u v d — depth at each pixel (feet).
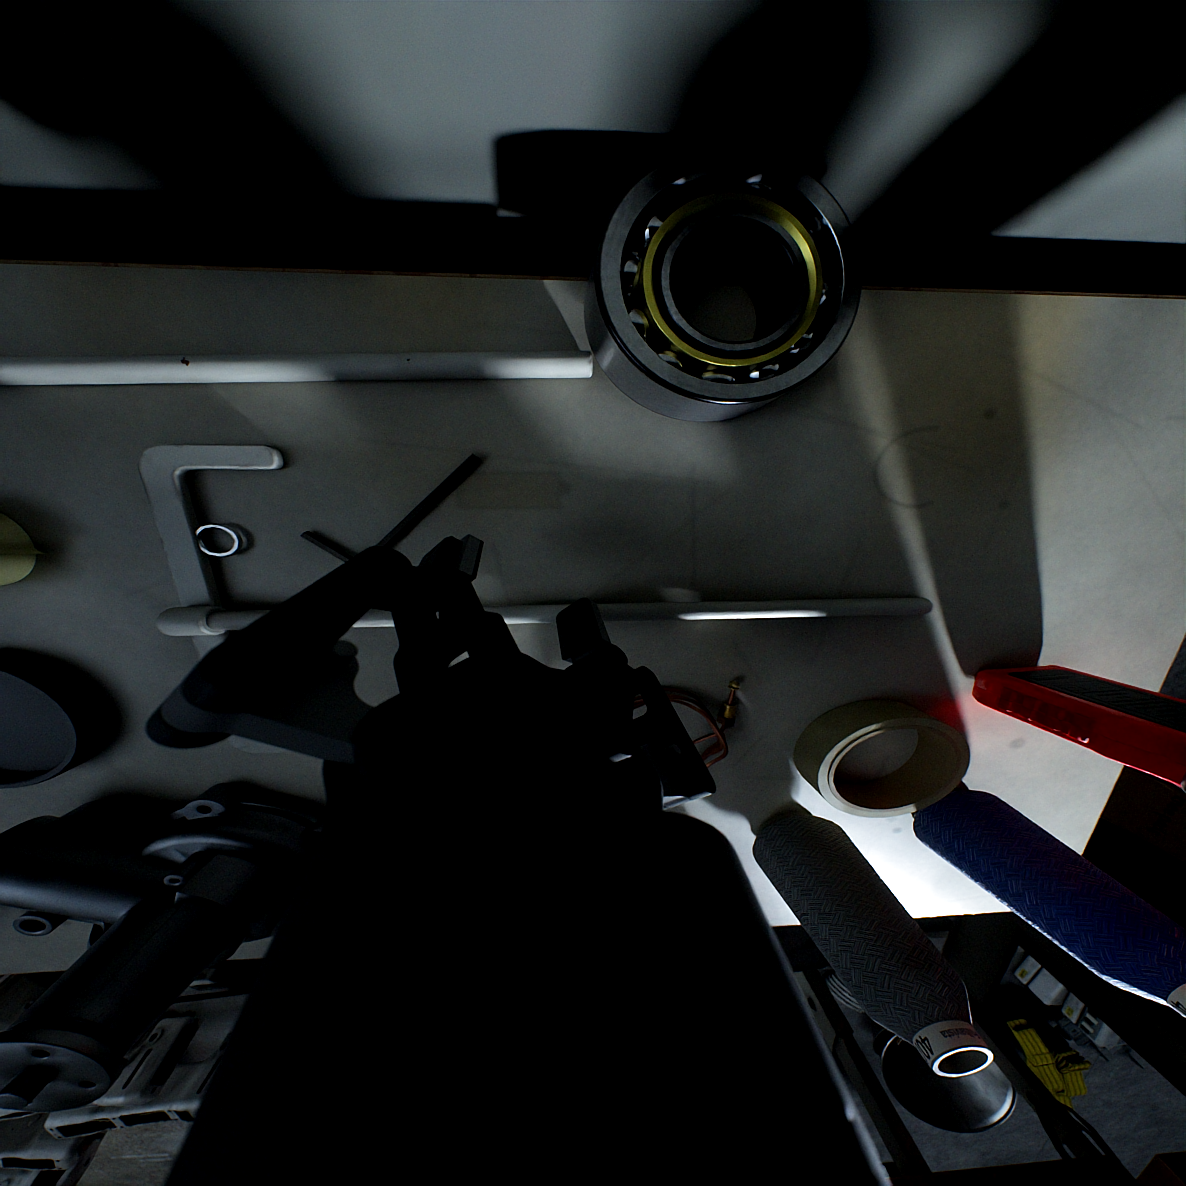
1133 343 0.604
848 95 0.380
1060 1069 4.613
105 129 0.409
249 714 0.179
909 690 0.764
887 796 0.777
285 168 0.454
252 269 0.516
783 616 0.659
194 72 0.359
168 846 0.659
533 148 0.432
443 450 0.591
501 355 0.524
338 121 0.402
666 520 0.641
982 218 0.533
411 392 0.567
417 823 0.176
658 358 0.470
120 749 0.704
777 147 0.432
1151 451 0.654
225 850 0.667
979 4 0.314
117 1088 3.225
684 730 0.435
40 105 0.386
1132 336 0.601
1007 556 0.694
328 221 0.533
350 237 0.562
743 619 0.700
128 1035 0.495
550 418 0.587
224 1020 4.154
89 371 0.506
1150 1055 3.097
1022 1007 4.996
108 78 0.363
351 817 0.175
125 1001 0.504
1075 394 0.621
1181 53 0.348
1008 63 0.355
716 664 0.724
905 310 0.573
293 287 0.523
